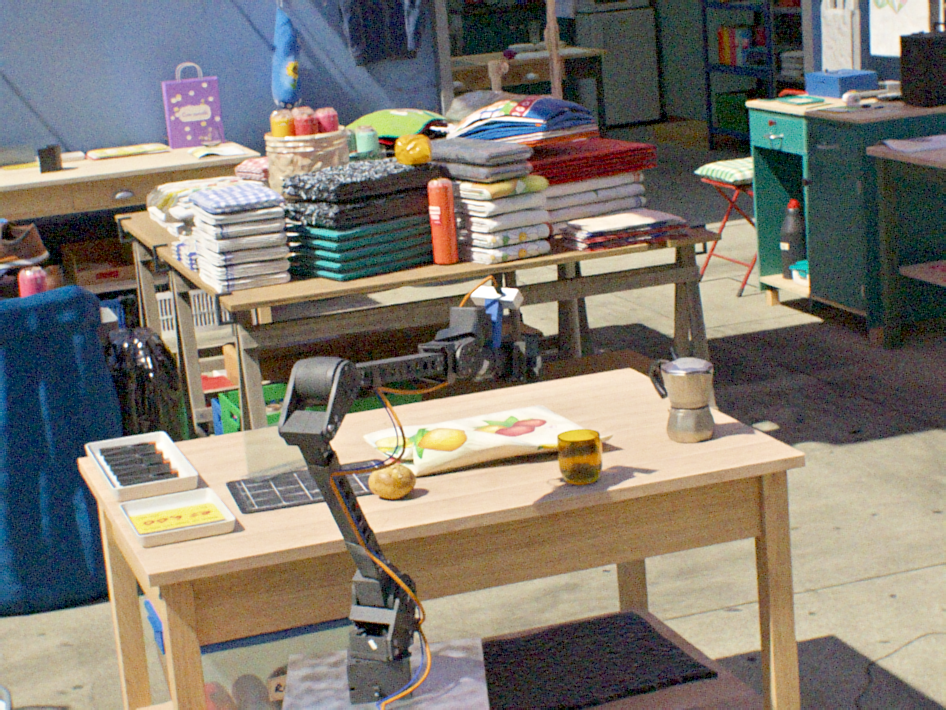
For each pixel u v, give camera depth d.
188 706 3.380
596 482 3.573
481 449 3.697
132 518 3.553
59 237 9.166
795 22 12.547
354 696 3.127
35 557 5.314
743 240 9.810
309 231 5.832
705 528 3.647
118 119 9.158
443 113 9.563
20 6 8.931
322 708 3.123
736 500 3.656
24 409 5.253
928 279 7.159
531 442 3.836
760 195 8.229
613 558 3.599
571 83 14.653
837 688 4.437
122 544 3.882
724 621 4.883
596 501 3.523
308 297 5.634
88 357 5.279
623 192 6.305
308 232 5.840
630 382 4.256
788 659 3.736
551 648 4.195
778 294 8.302
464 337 3.360
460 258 5.969
